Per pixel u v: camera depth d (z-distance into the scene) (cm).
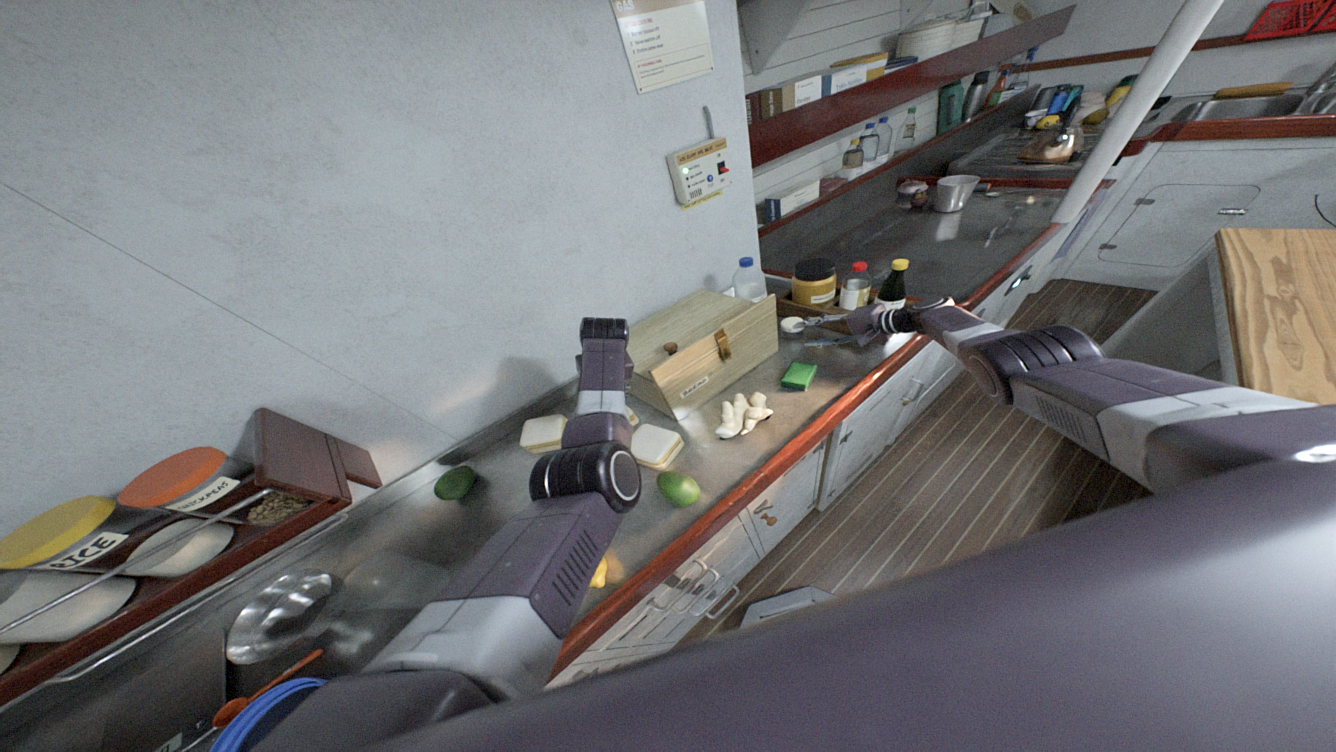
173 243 46.6
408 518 81.9
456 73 54.1
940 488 147.1
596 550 30.8
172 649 69.4
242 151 46.0
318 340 61.3
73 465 51.7
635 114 73.1
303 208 51.9
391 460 81.1
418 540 77.0
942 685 7.1
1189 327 127.7
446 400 81.4
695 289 112.4
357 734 14.8
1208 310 121.3
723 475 74.6
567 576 26.4
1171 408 22.8
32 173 38.5
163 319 49.5
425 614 22.2
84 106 38.2
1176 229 184.0
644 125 75.4
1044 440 153.7
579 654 58.6
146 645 69.4
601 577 60.4
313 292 57.6
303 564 78.1
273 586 68.0
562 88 63.2
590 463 36.2
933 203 152.8
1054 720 6.5
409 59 50.5
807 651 8.0
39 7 34.4
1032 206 134.5
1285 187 155.2
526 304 80.8
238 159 46.2
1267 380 70.1
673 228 94.5
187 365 53.3
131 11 37.1
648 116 74.9
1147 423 22.4
